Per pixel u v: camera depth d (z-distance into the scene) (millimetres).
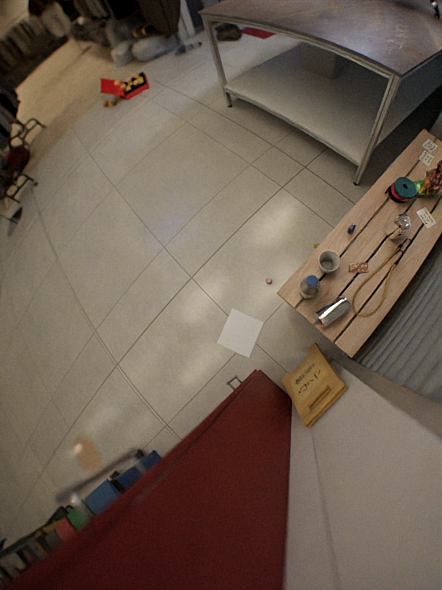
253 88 1447
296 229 1441
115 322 1356
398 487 231
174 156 1607
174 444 1186
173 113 1724
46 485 1041
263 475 429
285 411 954
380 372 719
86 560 74
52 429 1179
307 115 1364
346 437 466
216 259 1418
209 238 1449
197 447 370
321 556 197
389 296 892
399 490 225
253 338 1315
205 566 150
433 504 166
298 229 1440
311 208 1467
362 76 1462
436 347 530
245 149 1586
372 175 1510
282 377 1255
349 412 562
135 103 1812
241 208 1483
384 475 274
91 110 1873
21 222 1600
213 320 1343
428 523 148
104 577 70
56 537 550
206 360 1296
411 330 752
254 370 1178
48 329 1356
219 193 1514
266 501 349
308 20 766
